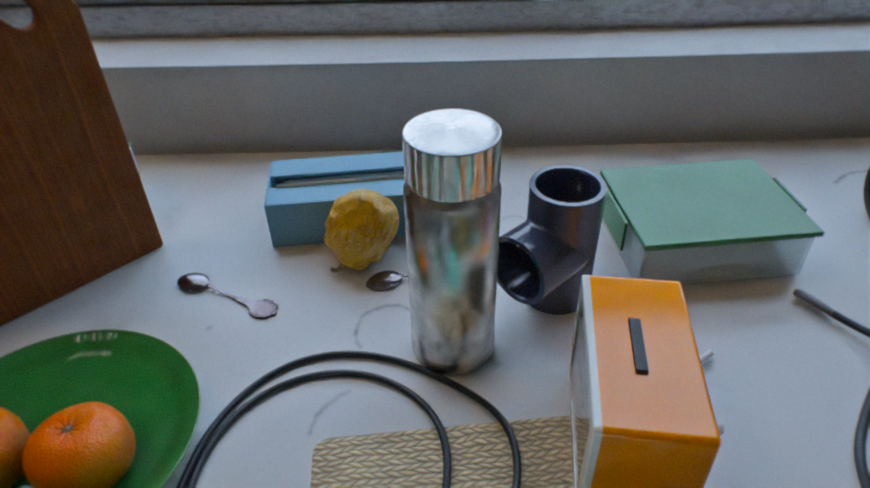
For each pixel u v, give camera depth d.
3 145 0.501
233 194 0.716
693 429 0.348
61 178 0.543
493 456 0.446
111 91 0.760
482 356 0.504
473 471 0.437
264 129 0.794
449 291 0.451
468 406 0.483
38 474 0.395
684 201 0.602
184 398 0.474
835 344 0.529
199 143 0.804
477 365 0.505
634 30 0.813
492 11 0.803
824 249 0.626
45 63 0.499
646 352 0.392
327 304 0.573
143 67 0.741
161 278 0.604
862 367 0.509
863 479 0.426
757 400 0.485
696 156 0.768
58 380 0.499
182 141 0.802
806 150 0.775
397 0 0.802
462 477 0.433
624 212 0.592
